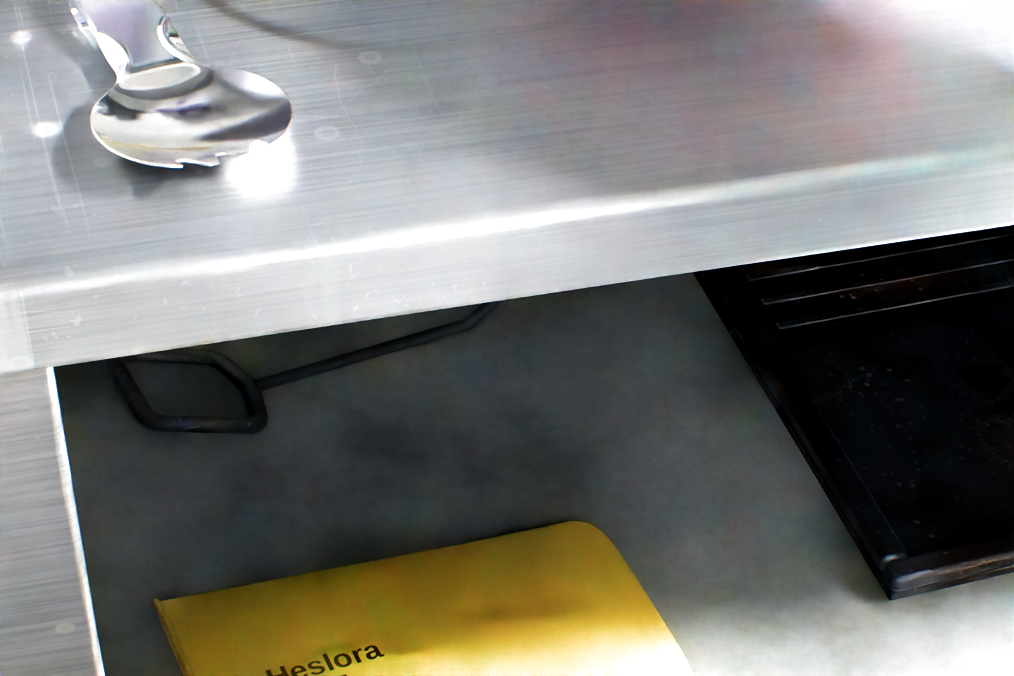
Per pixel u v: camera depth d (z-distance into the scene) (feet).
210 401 3.007
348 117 1.654
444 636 2.613
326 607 2.638
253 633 2.599
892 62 1.746
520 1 1.782
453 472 2.932
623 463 2.960
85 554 2.789
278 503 2.874
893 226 1.697
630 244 1.630
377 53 1.718
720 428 3.019
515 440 2.982
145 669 2.657
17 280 1.501
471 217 1.575
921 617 2.781
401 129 1.646
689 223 1.630
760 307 3.181
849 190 1.651
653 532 2.869
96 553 2.792
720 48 1.747
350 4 1.767
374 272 1.578
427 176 1.606
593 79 1.706
